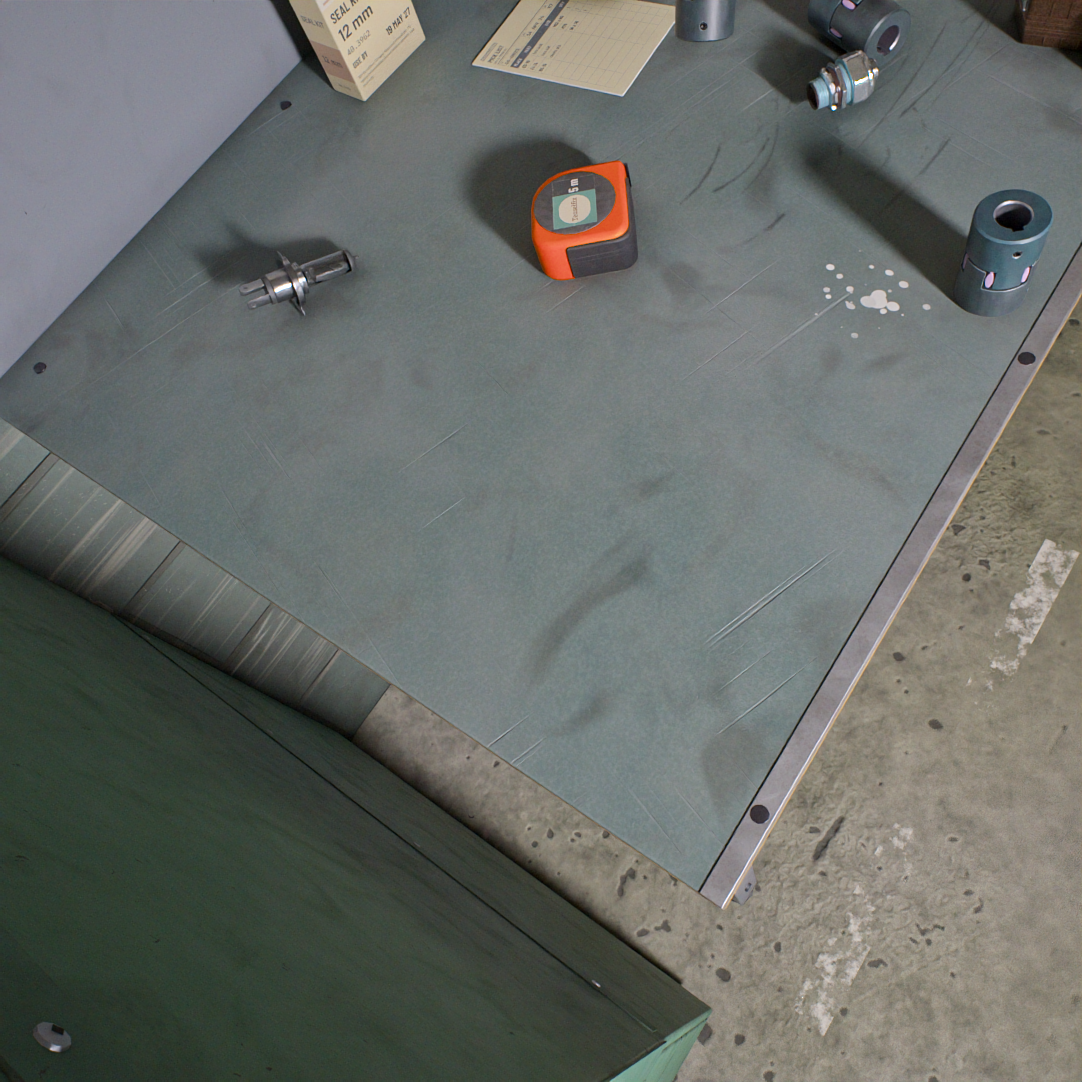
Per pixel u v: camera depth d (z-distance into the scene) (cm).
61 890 24.8
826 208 62.1
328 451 62.8
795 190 63.4
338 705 142.6
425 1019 35.0
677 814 47.3
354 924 41.4
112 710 50.8
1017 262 51.1
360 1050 27.9
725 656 50.3
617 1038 56.4
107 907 25.7
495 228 68.3
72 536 88.3
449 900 64.1
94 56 68.3
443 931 52.7
